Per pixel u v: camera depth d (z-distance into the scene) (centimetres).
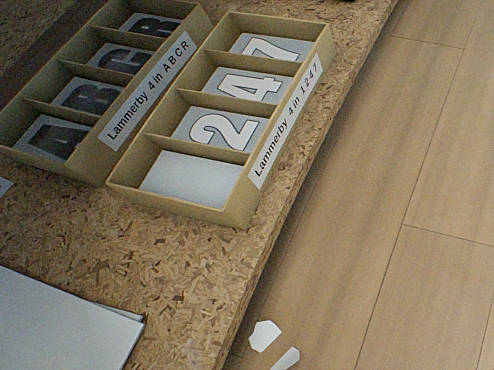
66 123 41.6
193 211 36.8
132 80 40.8
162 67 44.0
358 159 66.3
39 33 53.0
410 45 77.9
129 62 45.7
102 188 40.6
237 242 38.5
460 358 54.0
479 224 62.1
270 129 39.0
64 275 36.5
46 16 53.2
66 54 43.7
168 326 34.9
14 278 35.3
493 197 64.1
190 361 33.8
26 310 34.1
